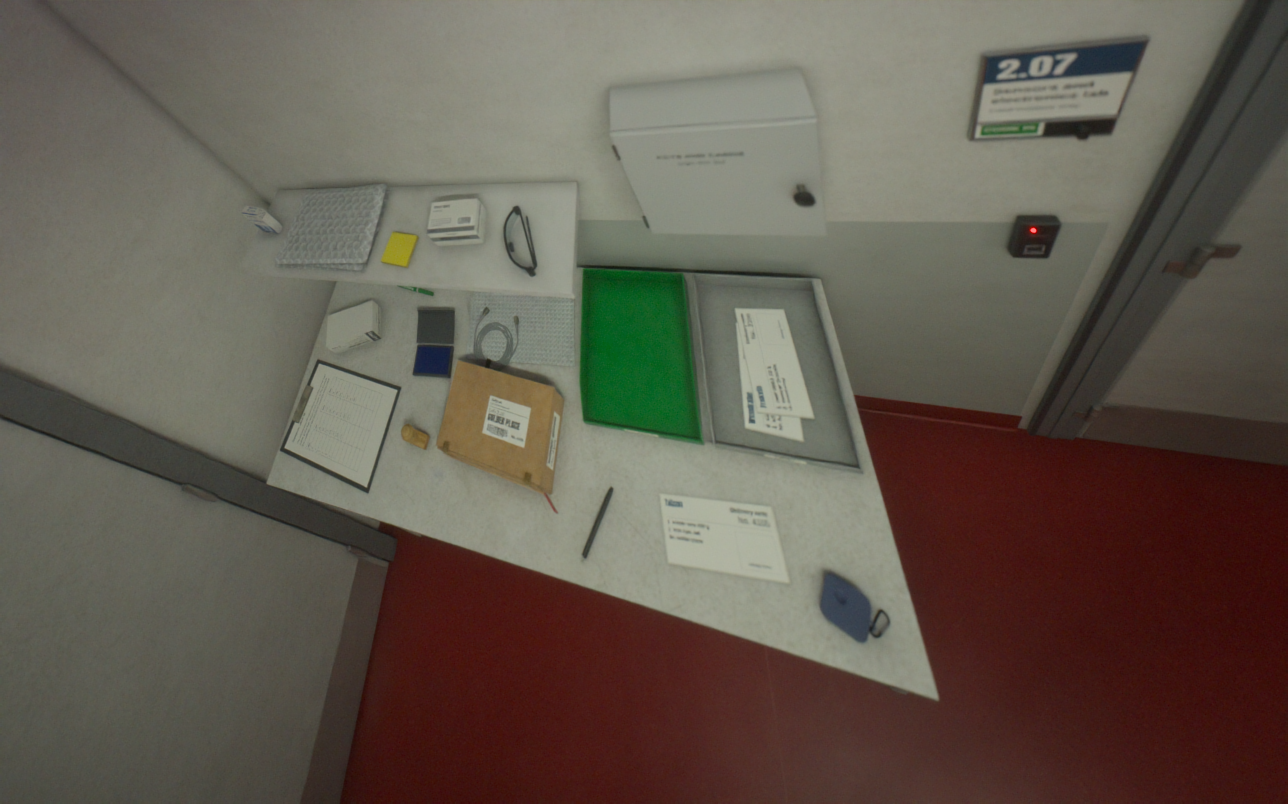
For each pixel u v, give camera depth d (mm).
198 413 1422
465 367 1362
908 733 1260
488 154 1249
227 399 1502
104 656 1129
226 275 1573
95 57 1362
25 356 1121
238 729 1342
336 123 1321
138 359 1316
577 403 1272
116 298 1298
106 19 1261
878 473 1572
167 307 1403
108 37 1313
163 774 1182
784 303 1236
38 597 1053
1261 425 1205
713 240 1259
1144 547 1302
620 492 1125
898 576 898
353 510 1312
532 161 1224
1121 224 918
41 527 1078
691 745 1375
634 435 1183
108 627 1144
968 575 1380
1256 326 996
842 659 863
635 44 914
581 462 1189
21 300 1133
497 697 1575
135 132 1416
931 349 1348
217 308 1528
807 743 1306
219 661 1332
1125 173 845
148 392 1322
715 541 1014
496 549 1144
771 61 867
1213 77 698
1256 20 634
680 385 1209
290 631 1518
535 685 1560
